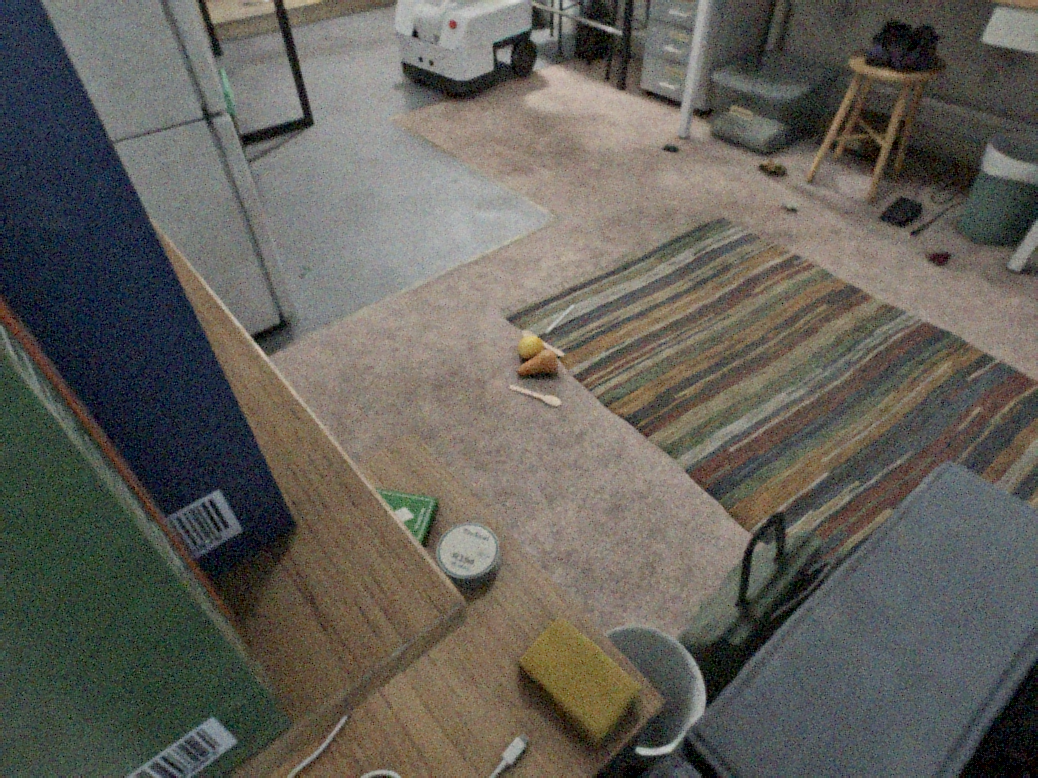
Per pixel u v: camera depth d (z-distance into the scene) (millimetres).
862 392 1803
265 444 326
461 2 3194
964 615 733
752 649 1067
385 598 266
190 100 1532
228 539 266
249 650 227
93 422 171
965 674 689
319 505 299
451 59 3188
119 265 182
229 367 367
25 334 145
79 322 184
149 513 172
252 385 356
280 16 2805
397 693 662
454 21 3097
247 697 205
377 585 270
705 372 1871
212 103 1564
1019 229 2251
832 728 651
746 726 654
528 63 3522
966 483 859
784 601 1117
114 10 1359
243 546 274
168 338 203
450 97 3363
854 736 646
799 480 1594
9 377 109
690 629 1155
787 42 3050
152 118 1503
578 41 3647
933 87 2682
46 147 157
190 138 1575
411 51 3357
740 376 1857
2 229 161
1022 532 805
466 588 742
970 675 688
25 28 144
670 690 1114
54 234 168
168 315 198
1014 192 2160
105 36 1372
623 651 1115
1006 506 833
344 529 290
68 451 123
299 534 288
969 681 684
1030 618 729
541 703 653
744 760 632
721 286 2164
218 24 3954
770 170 2687
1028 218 2219
